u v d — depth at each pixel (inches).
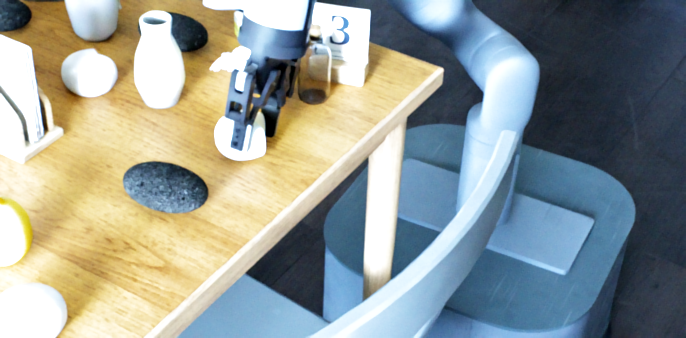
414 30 118.53
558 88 110.74
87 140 52.29
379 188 61.46
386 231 63.33
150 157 51.44
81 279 44.98
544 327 68.24
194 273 45.49
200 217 48.24
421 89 56.88
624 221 76.43
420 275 39.65
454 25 64.88
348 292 73.35
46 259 45.83
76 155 51.36
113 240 46.88
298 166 51.31
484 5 123.27
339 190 96.88
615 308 86.67
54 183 49.71
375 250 64.25
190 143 52.39
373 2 122.91
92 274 45.23
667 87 111.58
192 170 50.80
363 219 75.61
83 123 53.34
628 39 118.64
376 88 56.60
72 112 54.01
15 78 49.35
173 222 47.92
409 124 105.00
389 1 62.93
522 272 72.04
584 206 77.55
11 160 50.90
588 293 70.73
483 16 68.01
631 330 84.87
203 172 50.71
